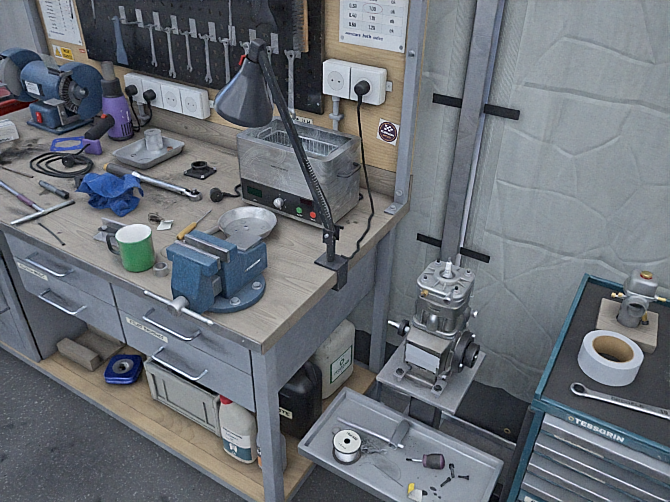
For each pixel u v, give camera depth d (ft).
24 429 6.580
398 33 4.566
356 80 4.820
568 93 4.365
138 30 6.000
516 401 6.088
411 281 6.083
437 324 4.105
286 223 4.959
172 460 6.275
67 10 6.520
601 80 4.182
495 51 4.481
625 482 3.446
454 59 4.646
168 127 6.587
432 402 4.259
